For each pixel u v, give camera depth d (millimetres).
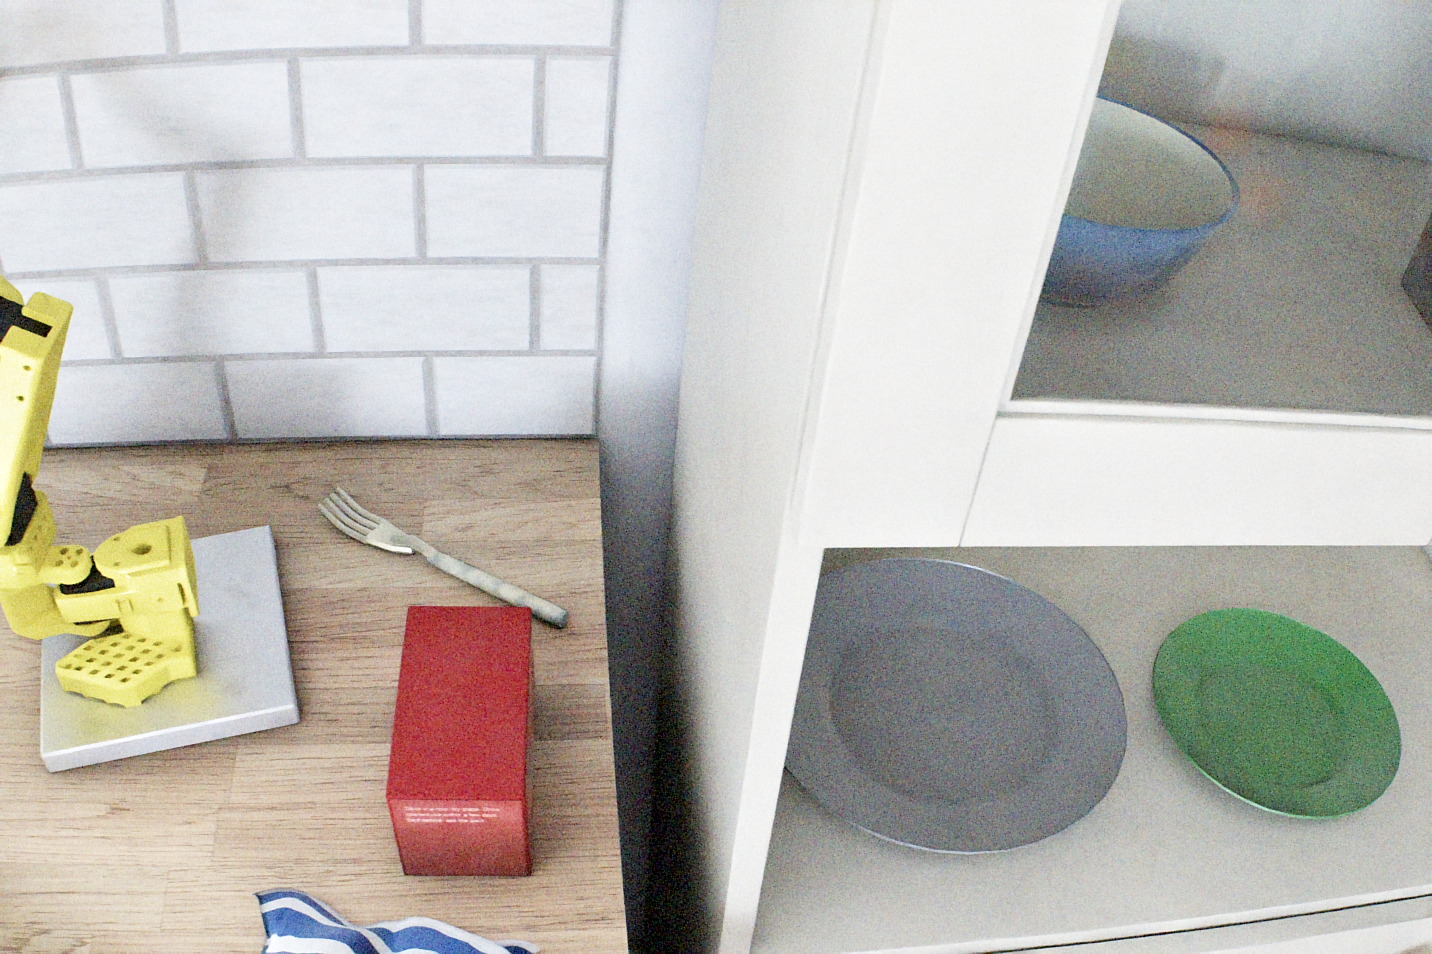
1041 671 929
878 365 422
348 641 767
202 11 644
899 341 417
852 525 473
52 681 680
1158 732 919
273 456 870
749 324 575
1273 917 835
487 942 618
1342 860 860
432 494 869
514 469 900
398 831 631
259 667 718
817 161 425
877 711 885
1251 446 479
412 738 637
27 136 666
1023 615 957
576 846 696
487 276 818
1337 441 485
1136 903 812
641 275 847
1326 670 972
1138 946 804
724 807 685
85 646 682
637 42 726
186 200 728
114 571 659
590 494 894
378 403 872
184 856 641
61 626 678
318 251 777
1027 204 387
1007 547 1031
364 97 709
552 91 733
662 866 1133
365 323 823
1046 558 1030
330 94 702
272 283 785
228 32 657
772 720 580
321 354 836
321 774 696
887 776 848
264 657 724
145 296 768
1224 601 1029
